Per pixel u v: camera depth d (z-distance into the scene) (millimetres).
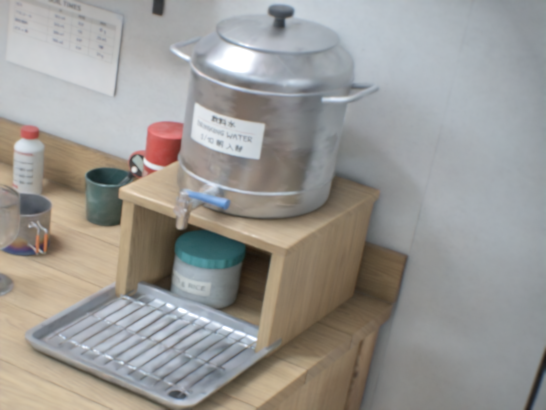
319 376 1772
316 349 1721
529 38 1571
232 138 1585
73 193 2088
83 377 1619
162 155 1808
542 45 1566
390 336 1889
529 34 1569
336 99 1546
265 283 1871
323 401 1831
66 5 1955
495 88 1625
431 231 1770
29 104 2093
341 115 1615
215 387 1586
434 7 1623
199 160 1633
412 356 1883
